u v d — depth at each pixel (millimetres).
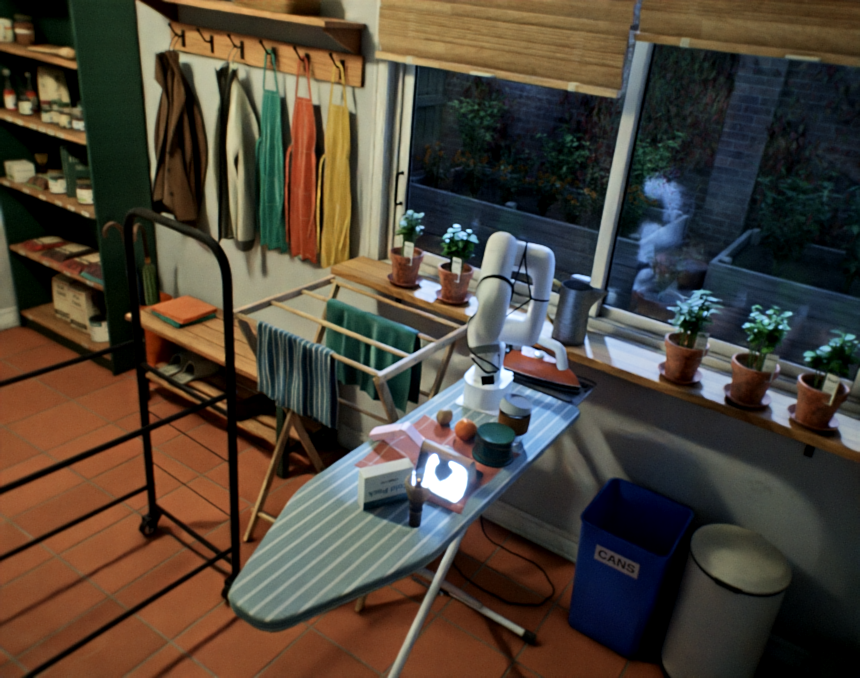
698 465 2426
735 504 2396
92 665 2204
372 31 2616
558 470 2745
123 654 2247
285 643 2338
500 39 2301
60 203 3513
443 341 2324
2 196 3799
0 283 3977
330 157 2820
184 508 2867
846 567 2261
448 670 2308
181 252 3606
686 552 2550
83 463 3060
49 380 3621
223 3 2766
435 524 1595
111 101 3269
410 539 1544
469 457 1840
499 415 1895
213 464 3139
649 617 2357
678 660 2302
